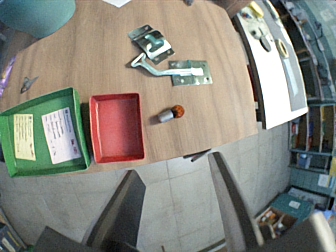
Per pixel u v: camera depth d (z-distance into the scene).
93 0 0.171
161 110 0.221
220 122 0.258
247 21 0.312
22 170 0.134
